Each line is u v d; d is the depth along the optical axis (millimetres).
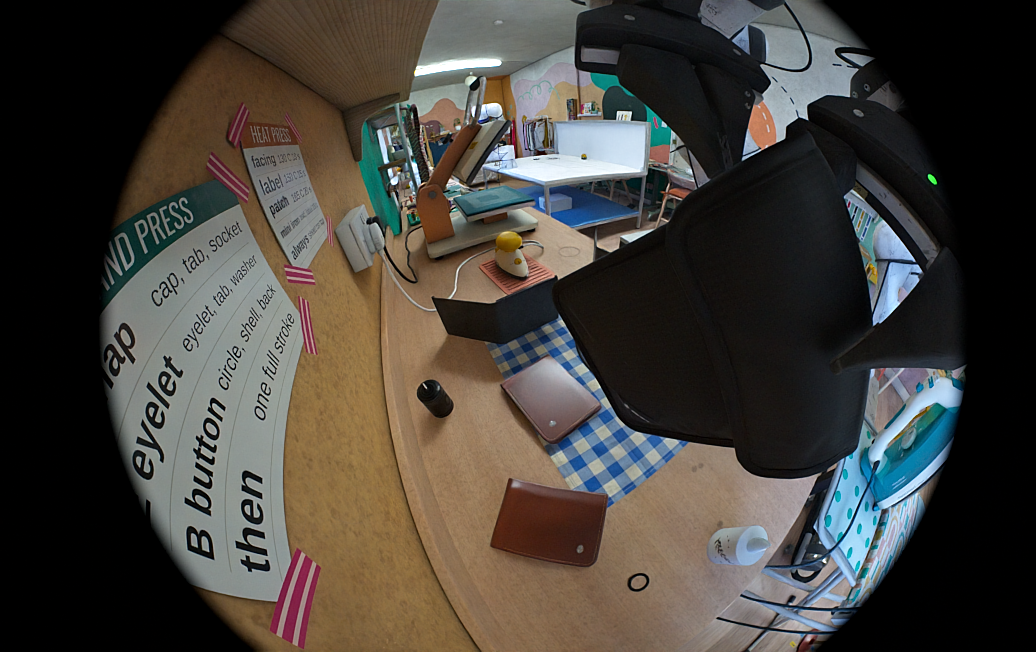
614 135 2279
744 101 60
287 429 91
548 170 2212
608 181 3596
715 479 206
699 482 210
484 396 331
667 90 66
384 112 757
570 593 143
